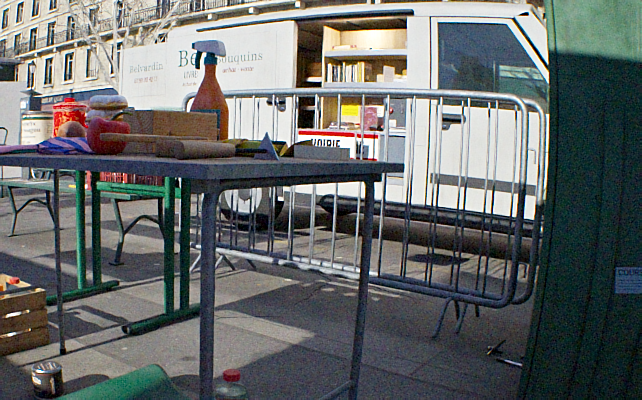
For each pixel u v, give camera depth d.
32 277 3.169
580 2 1.163
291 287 3.147
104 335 2.287
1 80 10.632
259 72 4.605
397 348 2.231
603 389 1.281
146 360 2.048
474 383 1.873
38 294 2.082
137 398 1.648
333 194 4.392
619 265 1.226
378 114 4.577
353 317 2.632
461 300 2.381
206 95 1.281
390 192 4.077
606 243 1.237
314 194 2.966
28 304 2.053
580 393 1.321
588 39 1.176
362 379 1.928
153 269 3.471
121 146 1.030
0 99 10.578
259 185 0.856
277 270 3.546
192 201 7.211
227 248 3.394
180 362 2.044
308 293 3.033
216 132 1.268
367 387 1.862
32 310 2.187
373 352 2.187
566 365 1.357
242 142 1.045
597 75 1.183
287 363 2.066
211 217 0.786
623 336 1.233
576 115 1.249
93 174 2.763
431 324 2.539
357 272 2.854
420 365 2.050
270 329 2.439
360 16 3.983
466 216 3.716
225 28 4.772
